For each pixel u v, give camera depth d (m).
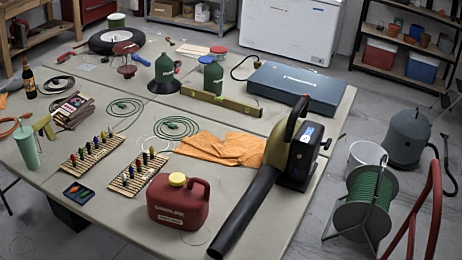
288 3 3.728
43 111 1.716
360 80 3.847
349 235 1.970
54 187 1.300
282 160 1.310
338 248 2.022
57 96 1.839
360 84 3.766
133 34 2.374
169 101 1.851
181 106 1.818
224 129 1.680
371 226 1.862
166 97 1.881
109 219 1.204
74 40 4.349
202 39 4.478
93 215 1.210
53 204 1.962
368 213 1.793
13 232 1.907
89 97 1.690
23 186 2.240
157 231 1.181
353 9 4.025
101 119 1.687
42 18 4.301
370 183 1.975
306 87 1.886
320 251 2.003
